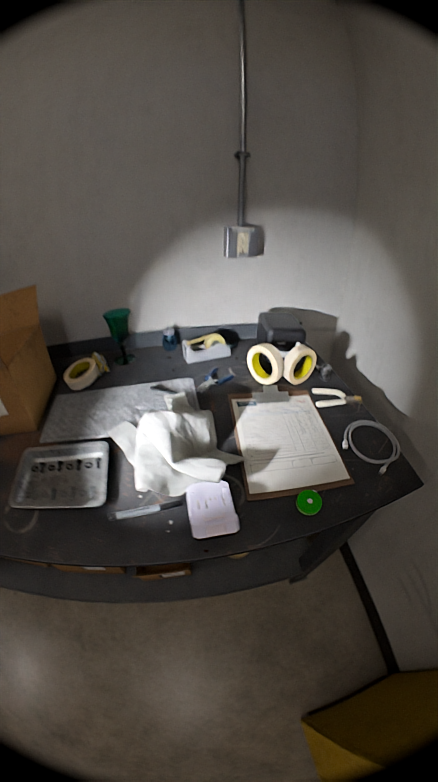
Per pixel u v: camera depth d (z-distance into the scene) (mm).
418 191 446
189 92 432
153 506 422
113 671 569
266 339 773
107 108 416
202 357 837
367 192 653
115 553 354
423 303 574
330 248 839
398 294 669
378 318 788
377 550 801
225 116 507
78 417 613
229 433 589
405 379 697
